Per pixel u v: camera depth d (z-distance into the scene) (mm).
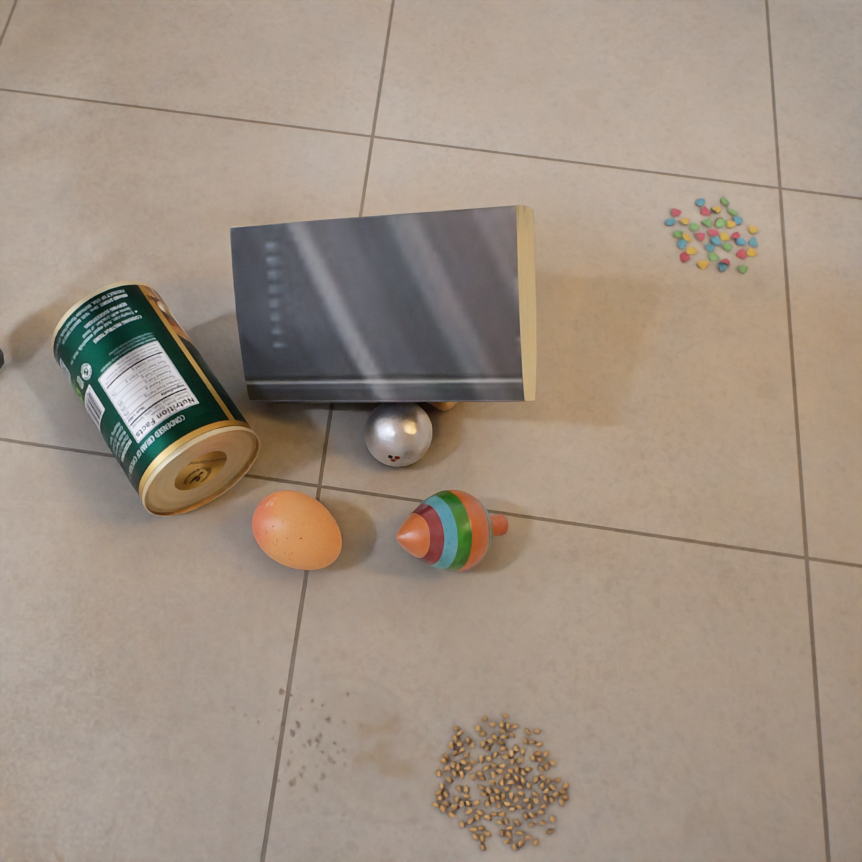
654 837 601
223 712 630
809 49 879
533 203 803
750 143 832
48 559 672
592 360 742
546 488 697
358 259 636
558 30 885
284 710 631
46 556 673
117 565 670
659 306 763
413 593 664
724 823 605
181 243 783
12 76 856
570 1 901
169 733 624
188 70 861
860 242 790
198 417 624
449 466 704
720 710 633
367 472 701
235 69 862
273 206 800
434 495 648
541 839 600
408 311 632
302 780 613
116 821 602
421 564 673
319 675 640
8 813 603
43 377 731
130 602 660
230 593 663
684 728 628
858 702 636
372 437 680
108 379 645
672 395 730
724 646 651
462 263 610
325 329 658
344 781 613
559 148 828
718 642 652
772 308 763
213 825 601
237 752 620
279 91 852
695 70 867
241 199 802
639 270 777
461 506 634
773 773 617
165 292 764
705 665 646
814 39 884
